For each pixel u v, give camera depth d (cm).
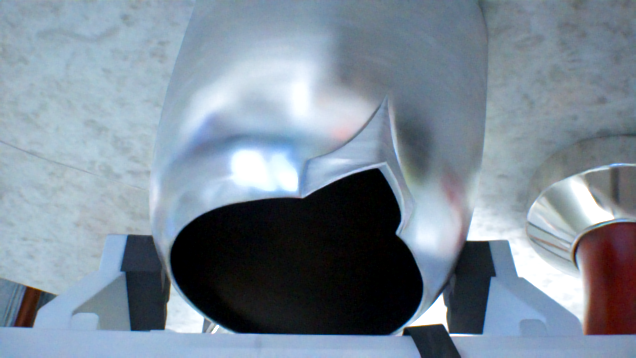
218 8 25.8
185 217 23.3
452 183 23.9
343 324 27.5
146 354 22.2
